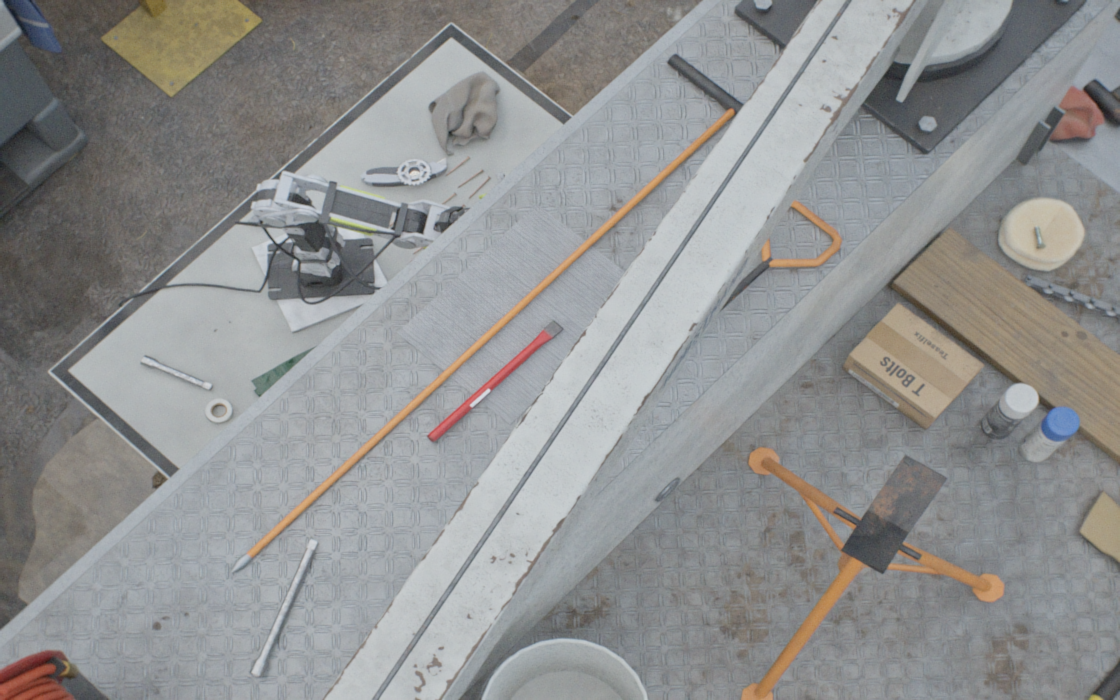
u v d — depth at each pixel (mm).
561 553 3232
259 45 5064
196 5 5097
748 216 2482
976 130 3230
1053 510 3777
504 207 3193
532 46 5054
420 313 3133
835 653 3693
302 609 2985
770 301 3137
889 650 3694
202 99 5017
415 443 3067
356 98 5013
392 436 3071
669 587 3737
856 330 3898
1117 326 3895
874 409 3845
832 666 3685
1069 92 4062
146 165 4959
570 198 3197
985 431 3808
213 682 2951
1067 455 3812
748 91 3255
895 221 3302
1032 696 3663
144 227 4905
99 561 3012
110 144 4979
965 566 3744
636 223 3182
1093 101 4095
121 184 4943
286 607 2969
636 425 2402
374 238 3769
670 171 3195
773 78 2587
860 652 3693
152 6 5030
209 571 3006
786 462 3813
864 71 2606
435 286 3151
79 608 2989
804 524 3773
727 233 2467
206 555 3014
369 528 3025
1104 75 4138
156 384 3679
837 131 2674
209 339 3707
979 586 3657
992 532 3764
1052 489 3790
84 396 3674
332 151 3828
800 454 3818
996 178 4000
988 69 3238
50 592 3009
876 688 3671
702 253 2450
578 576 3662
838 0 2658
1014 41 3254
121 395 3673
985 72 3236
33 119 4685
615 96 3255
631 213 3188
